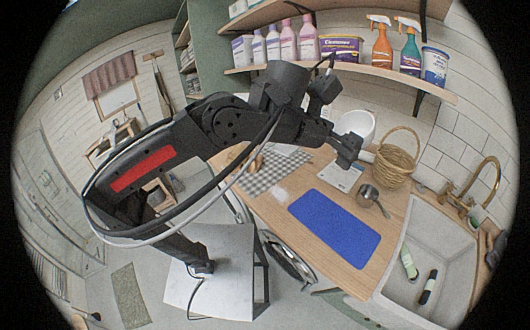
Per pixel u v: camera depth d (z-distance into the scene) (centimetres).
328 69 18.0
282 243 60.1
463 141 18.8
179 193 181.7
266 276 85.9
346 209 42.9
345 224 38.3
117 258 89.9
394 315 12.5
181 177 199.3
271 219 44.2
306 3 35.0
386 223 34.8
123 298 52.2
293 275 72.5
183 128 12.9
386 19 19.2
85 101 63.8
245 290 33.4
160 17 73.0
